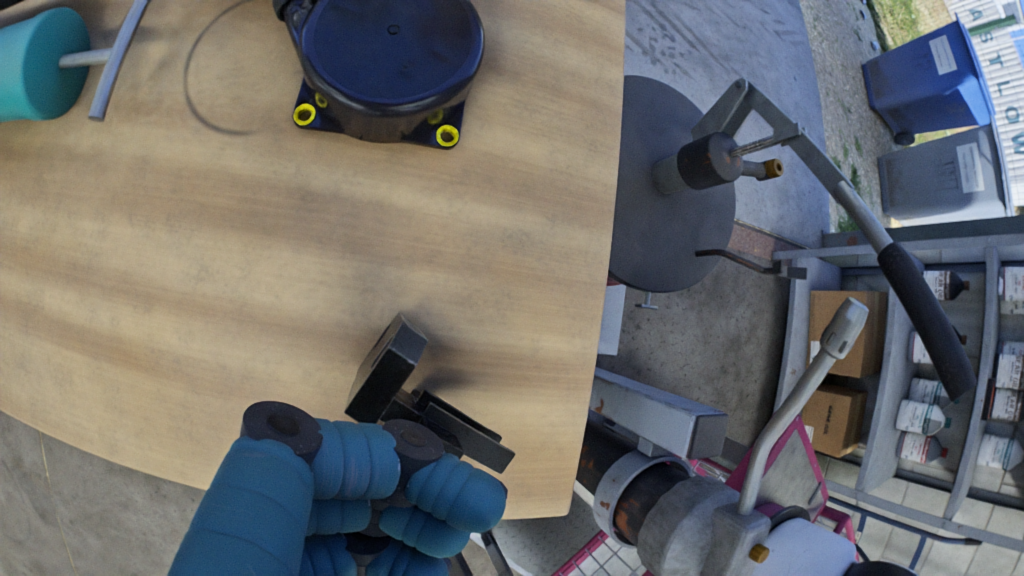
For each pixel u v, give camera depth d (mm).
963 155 1319
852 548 242
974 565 508
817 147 293
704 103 1426
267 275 165
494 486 76
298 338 169
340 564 74
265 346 164
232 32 155
